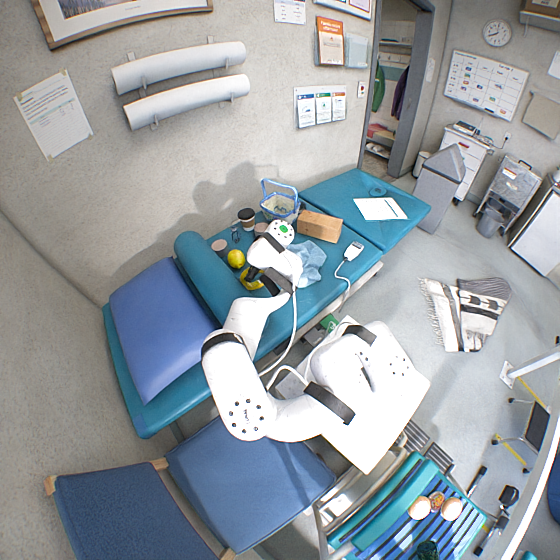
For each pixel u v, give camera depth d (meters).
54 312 0.579
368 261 0.918
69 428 0.359
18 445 0.182
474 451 0.754
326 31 0.749
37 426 0.262
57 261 0.699
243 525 0.421
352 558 0.309
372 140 2.989
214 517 0.433
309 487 0.498
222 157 0.999
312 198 1.235
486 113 1.452
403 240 1.799
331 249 0.969
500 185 1.537
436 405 0.974
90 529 0.158
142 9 0.324
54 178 0.522
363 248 0.965
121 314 0.696
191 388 0.627
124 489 0.310
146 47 0.446
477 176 1.999
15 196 0.427
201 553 0.283
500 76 1.046
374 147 2.759
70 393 0.451
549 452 0.317
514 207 1.506
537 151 1.189
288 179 1.401
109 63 0.407
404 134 2.060
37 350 0.404
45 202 0.540
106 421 0.531
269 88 0.875
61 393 0.413
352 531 0.369
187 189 0.990
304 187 1.556
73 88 0.380
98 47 0.340
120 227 0.860
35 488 0.154
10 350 0.297
